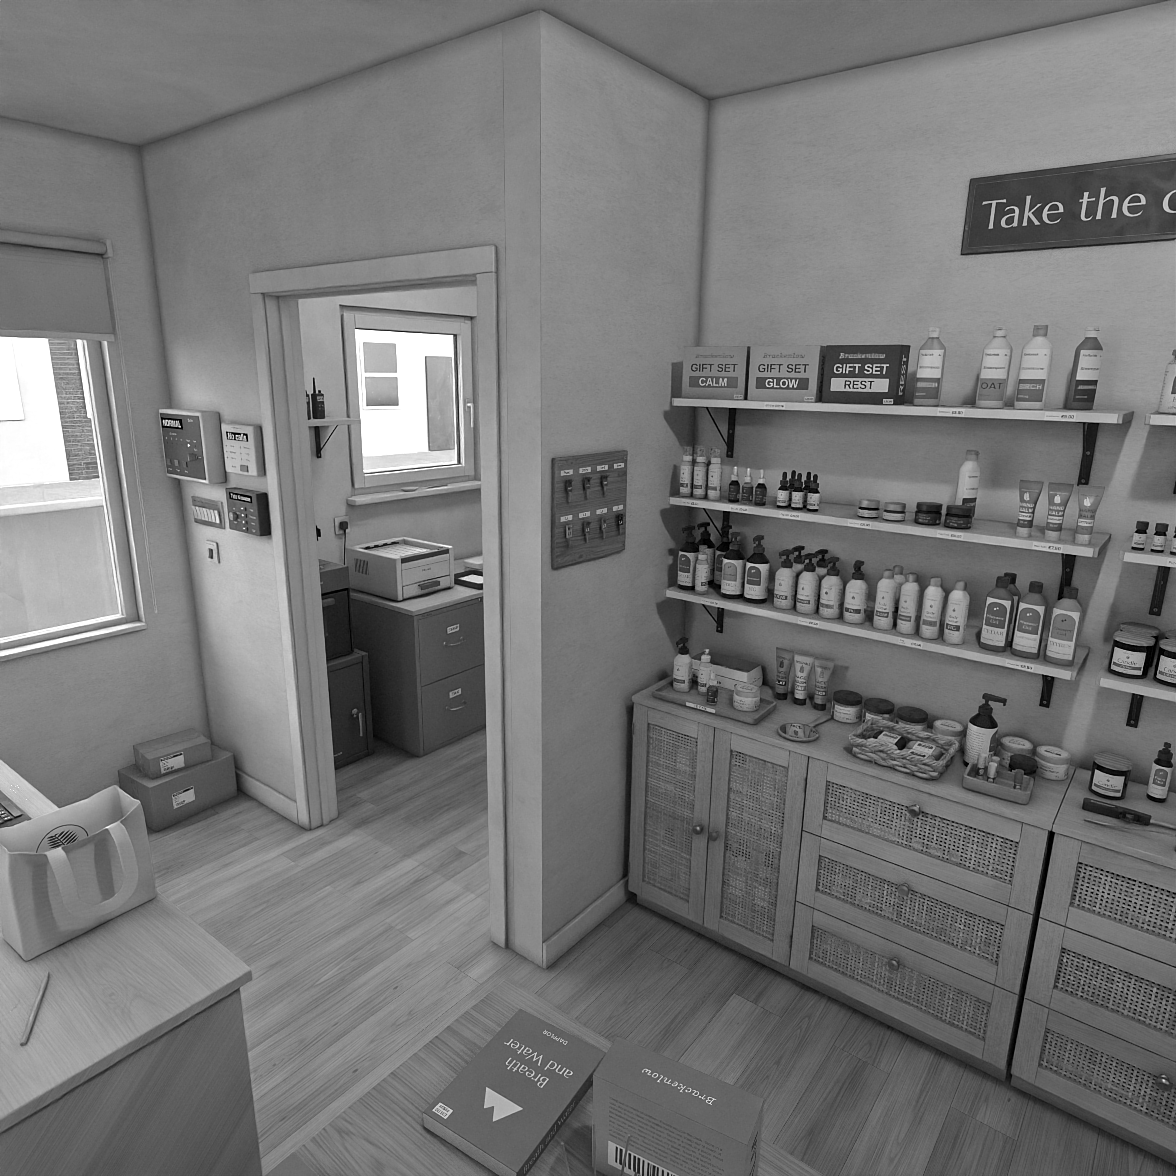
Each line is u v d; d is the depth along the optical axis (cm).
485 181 202.8
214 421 302.6
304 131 241.9
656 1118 96.9
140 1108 131.9
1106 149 186.1
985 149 200.8
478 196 205.2
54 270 285.6
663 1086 98.7
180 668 348.4
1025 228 198.1
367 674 377.5
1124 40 180.3
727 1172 93.5
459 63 200.5
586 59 197.7
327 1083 208.9
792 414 245.3
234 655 335.0
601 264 215.4
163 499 330.6
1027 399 187.1
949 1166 189.3
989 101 198.3
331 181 238.9
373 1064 214.8
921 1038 224.7
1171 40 175.5
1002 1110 204.0
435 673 384.4
